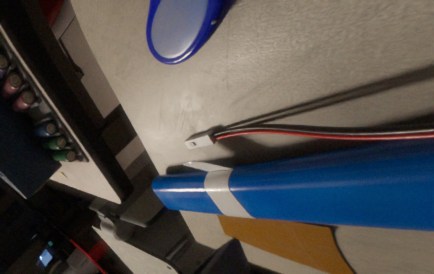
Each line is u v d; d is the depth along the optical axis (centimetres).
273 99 11.4
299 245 16.9
